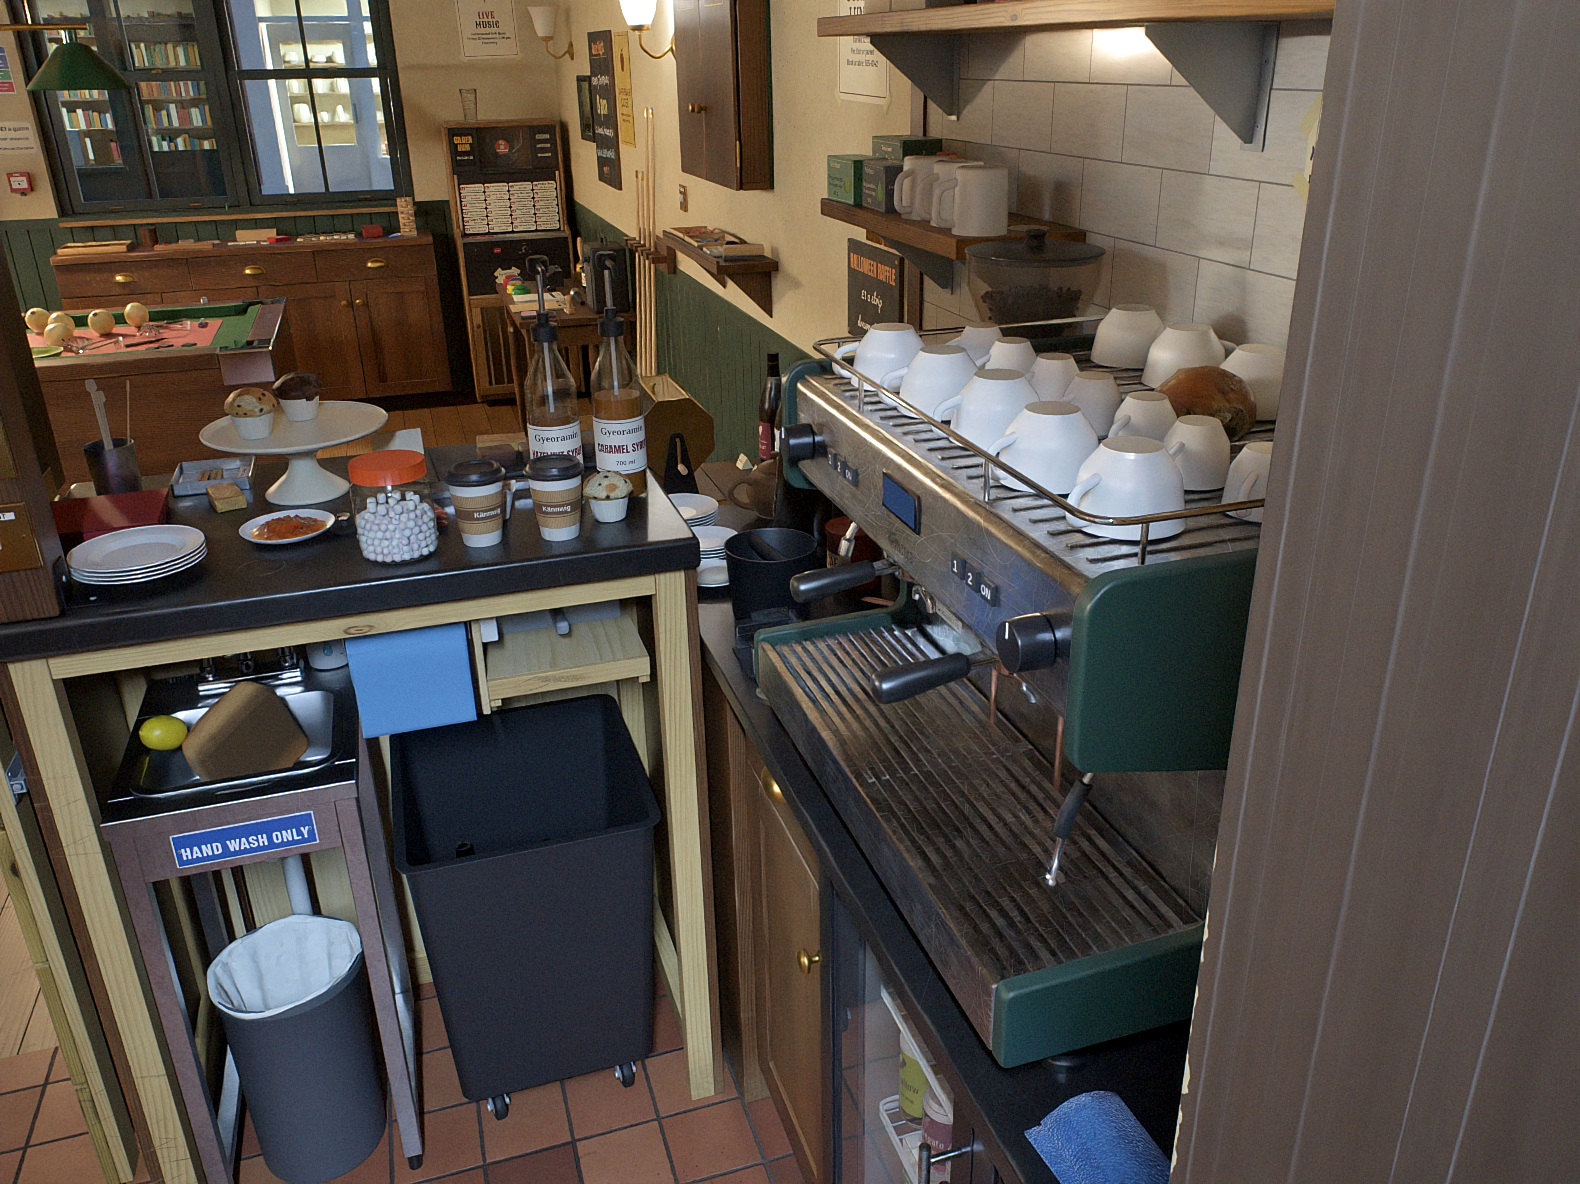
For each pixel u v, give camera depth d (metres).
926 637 1.622
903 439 1.210
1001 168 1.738
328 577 1.667
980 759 1.332
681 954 2.102
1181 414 1.171
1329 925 0.318
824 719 1.419
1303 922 0.328
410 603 1.686
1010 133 1.974
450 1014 2.038
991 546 1.012
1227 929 0.362
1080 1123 1.003
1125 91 1.659
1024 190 1.957
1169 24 1.324
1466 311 0.250
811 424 1.426
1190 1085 0.394
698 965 2.121
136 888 1.752
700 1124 2.184
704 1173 2.088
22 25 4.173
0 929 2.701
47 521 1.561
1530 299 0.236
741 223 3.537
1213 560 0.886
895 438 1.213
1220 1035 0.374
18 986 2.533
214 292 6.113
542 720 2.367
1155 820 1.142
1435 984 0.285
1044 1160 0.991
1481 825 0.265
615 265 1.760
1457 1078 0.282
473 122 6.213
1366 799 0.298
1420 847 0.283
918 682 1.112
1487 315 0.246
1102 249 1.635
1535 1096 0.261
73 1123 2.204
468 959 2.000
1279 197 1.403
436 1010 2.454
